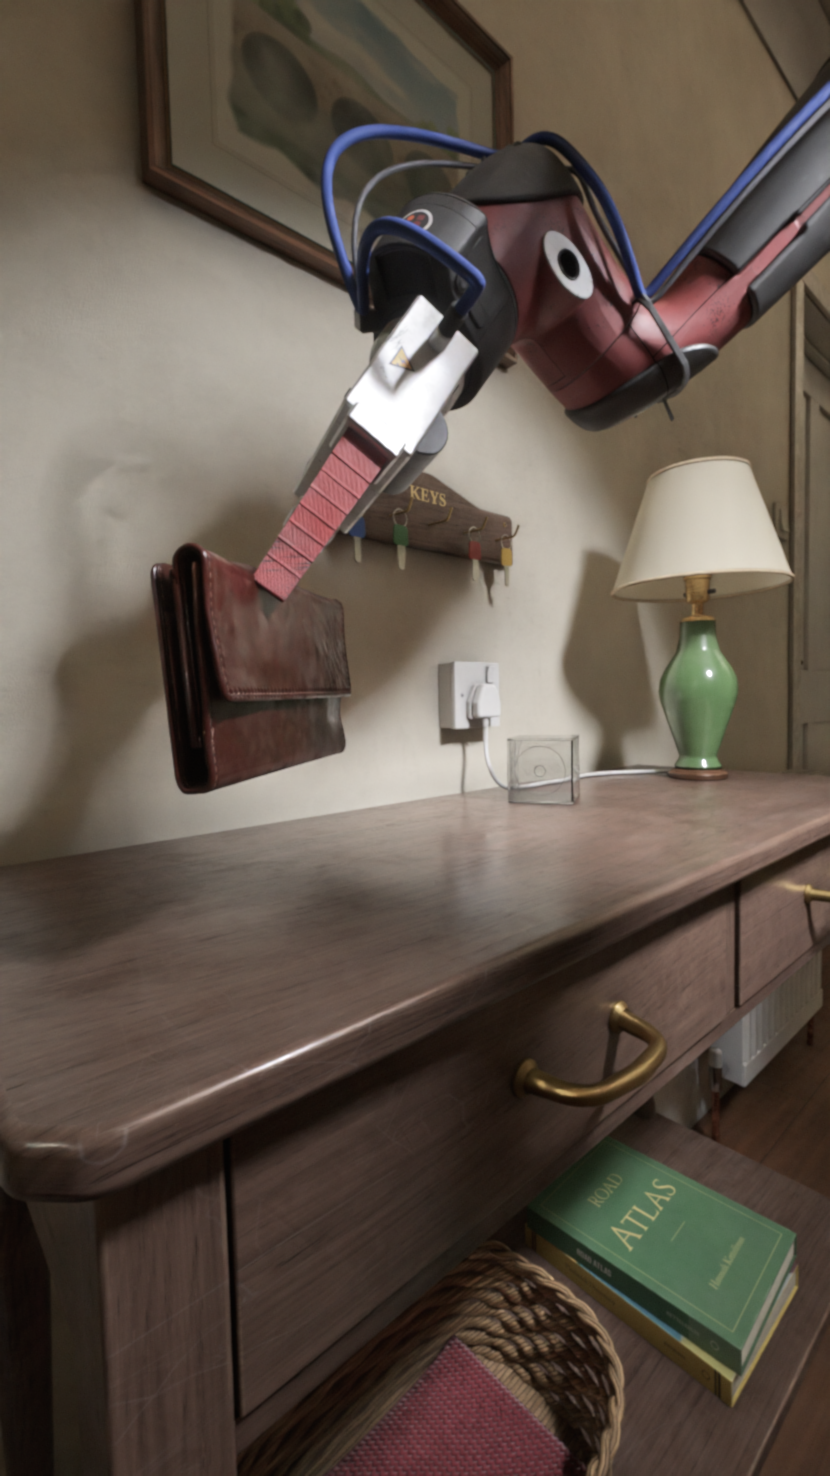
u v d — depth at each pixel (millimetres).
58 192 539
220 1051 221
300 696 343
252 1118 210
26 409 527
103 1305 203
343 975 280
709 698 878
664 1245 781
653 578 844
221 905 384
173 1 595
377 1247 278
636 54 1141
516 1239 864
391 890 406
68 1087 202
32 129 526
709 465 845
